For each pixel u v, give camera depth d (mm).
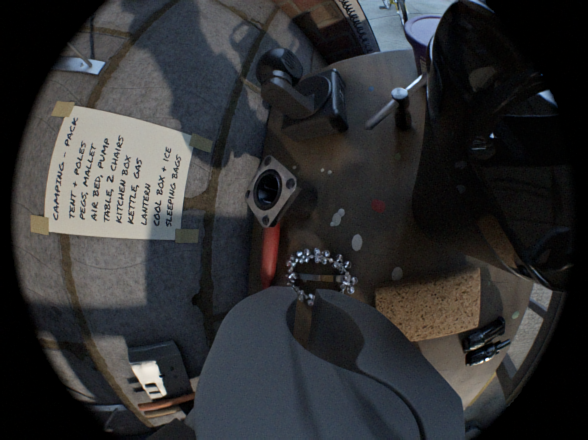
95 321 76
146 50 89
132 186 136
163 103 146
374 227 170
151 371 105
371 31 316
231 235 270
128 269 134
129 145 123
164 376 119
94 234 95
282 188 163
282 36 294
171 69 136
